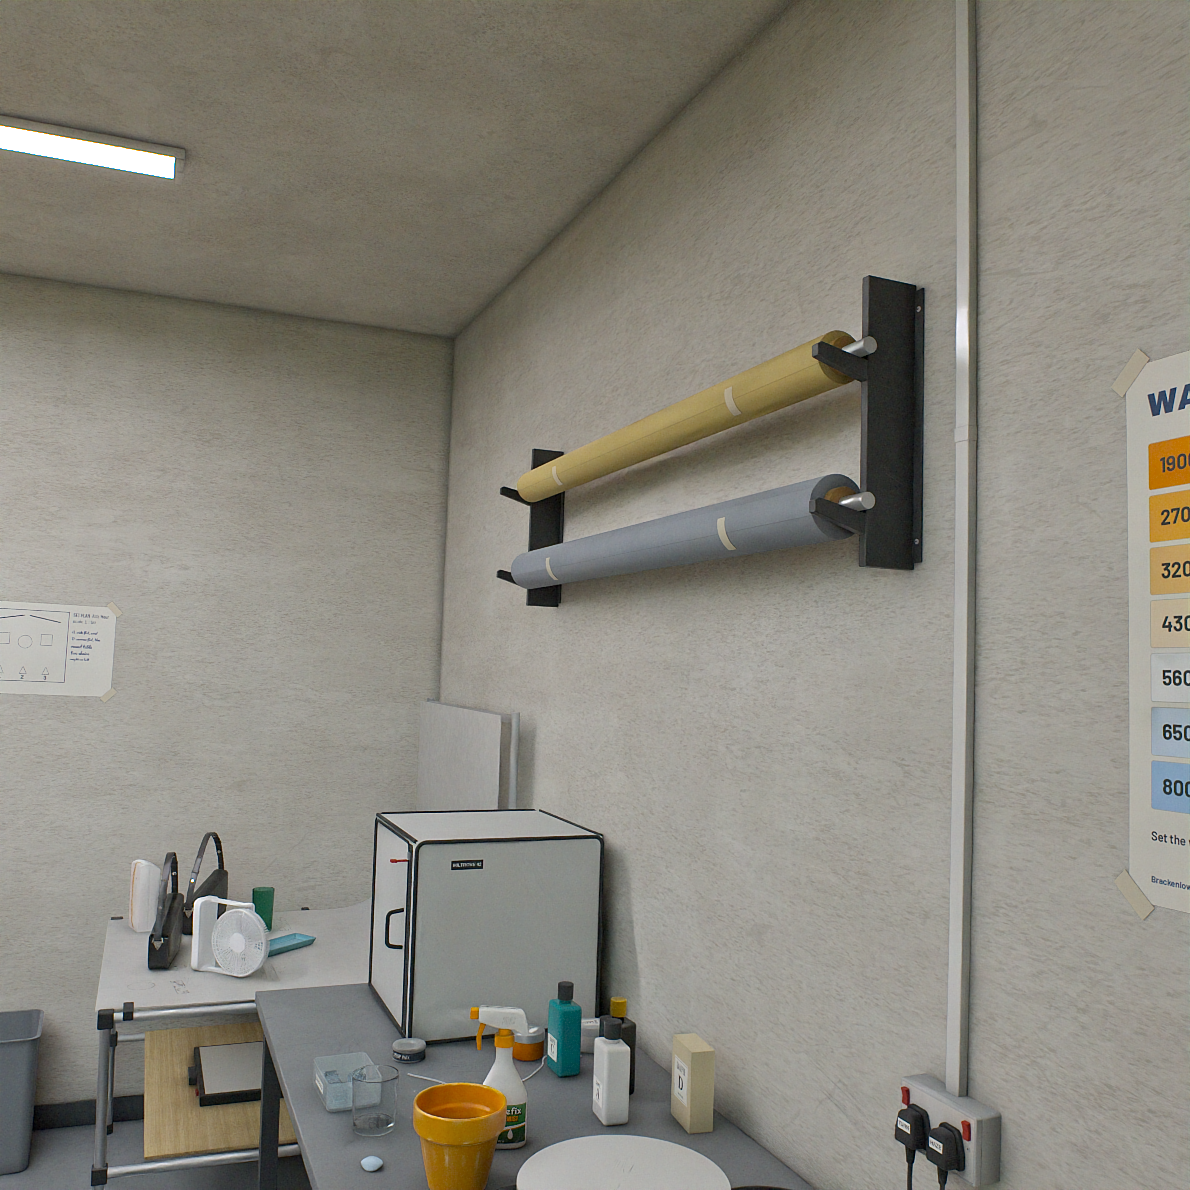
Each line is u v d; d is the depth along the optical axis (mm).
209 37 2071
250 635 3682
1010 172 1380
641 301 2447
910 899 1486
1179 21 1148
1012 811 1320
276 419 3750
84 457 3501
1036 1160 1248
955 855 1386
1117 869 1171
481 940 2242
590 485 2674
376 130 2433
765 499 1633
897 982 1500
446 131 2429
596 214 2738
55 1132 3333
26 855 3379
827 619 1708
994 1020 1325
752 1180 1642
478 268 3285
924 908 1458
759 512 1636
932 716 1466
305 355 3799
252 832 3654
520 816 2625
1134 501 1176
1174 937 1099
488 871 2255
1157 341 1159
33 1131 3331
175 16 2002
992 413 1390
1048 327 1307
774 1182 1637
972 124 1438
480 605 3505
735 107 2080
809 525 1527
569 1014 2043
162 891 2894
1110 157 1229
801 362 1564
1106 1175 1155
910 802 1498
